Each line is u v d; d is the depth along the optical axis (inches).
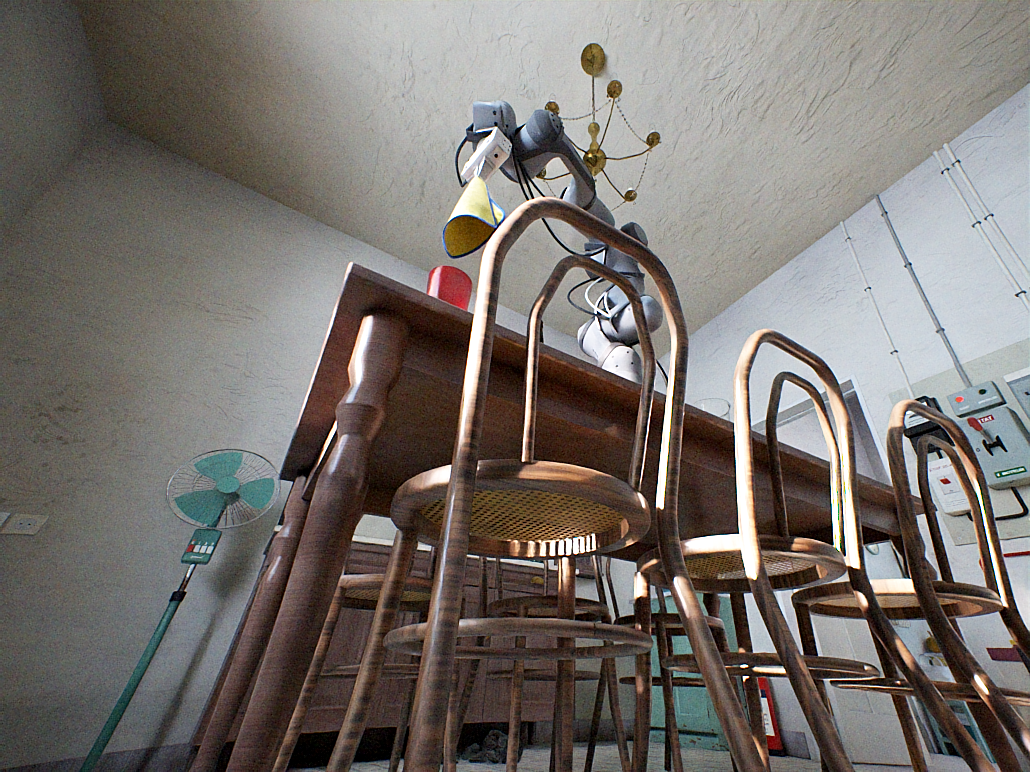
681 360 30.56
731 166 130.24
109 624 89.92
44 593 88.11
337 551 22.65
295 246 139.29
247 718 19.45
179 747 88.07
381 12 105.16
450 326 30.61
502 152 42.50
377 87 116.18
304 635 20.83
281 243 137.36
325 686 84.92
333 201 141.28
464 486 20.88
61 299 106.42
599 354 49.59
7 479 91.69
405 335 29.73
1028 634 44.72
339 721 84.14
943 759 171.61
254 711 19.45
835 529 36.65
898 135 125.53
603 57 109.21
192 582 96.98
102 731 78.49
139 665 82.38
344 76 114.86
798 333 145.96
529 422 23.30
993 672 92.80
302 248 140.21
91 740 84.57
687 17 104.54
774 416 35.31
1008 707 35.02
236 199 136.01
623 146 125.56
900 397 116.19
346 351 33.08
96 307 108.63
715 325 178.14
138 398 105.03
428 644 16.44
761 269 160.08
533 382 23.98
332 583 22.24
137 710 87.74
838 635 131.68
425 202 140.18
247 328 122.29
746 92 115.87
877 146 127.43
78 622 88.46
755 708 40.68
